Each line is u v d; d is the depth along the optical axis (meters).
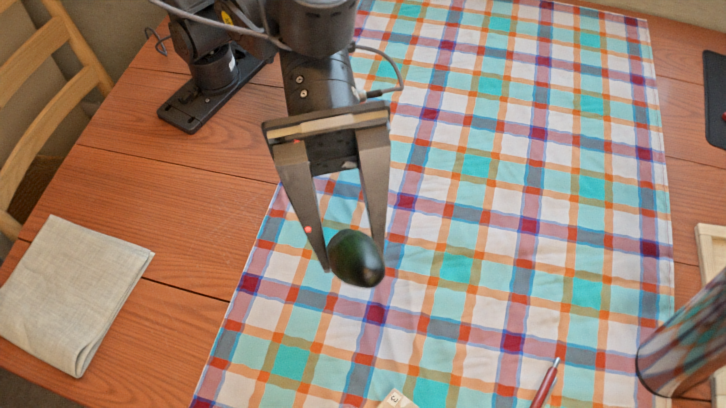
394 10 0.838
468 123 0.697
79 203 0.653
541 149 0.668
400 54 0.778
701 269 0.558
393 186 0.646
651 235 0.591
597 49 0.773
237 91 0.749
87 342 0.532
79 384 0.519
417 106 0.717
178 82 0.769
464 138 0.683
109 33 1.341
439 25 0.813
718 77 0.735
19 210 1.343
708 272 0.546
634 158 0.655
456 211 0.622
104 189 0.664
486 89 0.731
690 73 0.743
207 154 0.688
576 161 0.656
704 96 0.714
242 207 0.639
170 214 0.637
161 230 0.625
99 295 0.572
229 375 0.523
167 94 0.756
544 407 0.484
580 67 0.752
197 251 0.607
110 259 0.598
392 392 0.497
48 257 0.603
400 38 0.798
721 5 0.839
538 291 0.561
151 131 0.716
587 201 0.622
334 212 0.628
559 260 0.580
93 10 1.280
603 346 0.521
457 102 0.719
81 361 0.520
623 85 0.729
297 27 0.396
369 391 0.510
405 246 0.599
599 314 0.541
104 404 0.507
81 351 0.525
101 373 0.526
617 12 0.827
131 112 0.740
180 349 0.541
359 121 0.414
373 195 0.410
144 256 0.600
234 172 0.669
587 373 0.507
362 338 0.541
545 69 0.751
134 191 0.659
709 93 0.716
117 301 0.568
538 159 0.660
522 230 0.604
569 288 0.560
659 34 0.795
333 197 0.640
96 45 1.395
